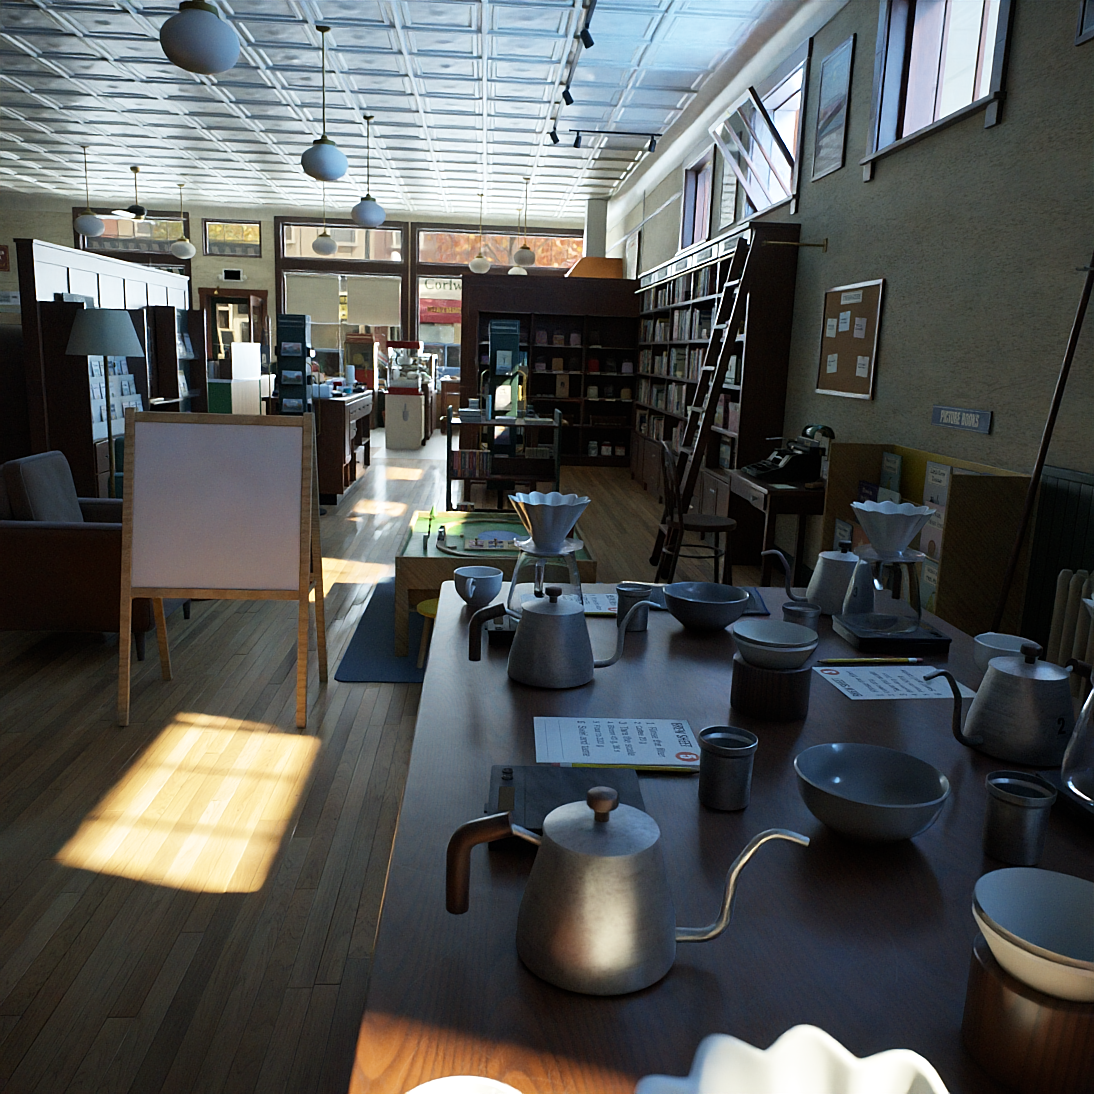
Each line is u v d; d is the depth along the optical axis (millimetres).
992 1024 641
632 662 1487
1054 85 3405
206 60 4243
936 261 4271
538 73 7830
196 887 2466
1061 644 2940
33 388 7168
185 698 3764
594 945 704
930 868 909
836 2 5541
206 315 16194
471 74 7931
